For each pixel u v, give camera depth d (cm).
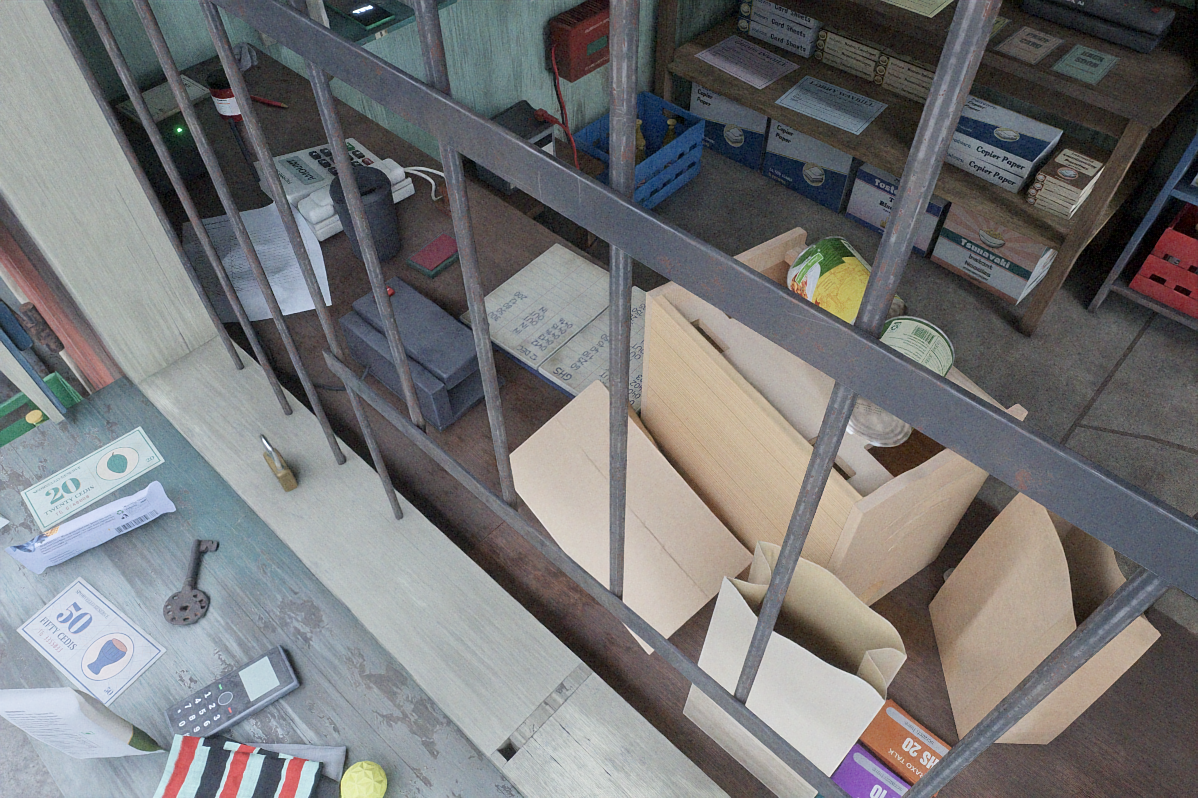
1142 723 88.2
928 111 21.8
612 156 31.7
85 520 92.3
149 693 85.5
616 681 91.2
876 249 271.9
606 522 90.9
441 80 37.3
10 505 99.8
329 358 74.4
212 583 93.3
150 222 98.8
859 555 78.5
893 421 74.2
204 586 93.0
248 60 170.9
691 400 88.8
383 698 85.1
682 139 276.7
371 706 84.6
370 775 76.8
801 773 53.7
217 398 107.6
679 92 311.5
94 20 66.3
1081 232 217.1
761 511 86.0
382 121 217.1
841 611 68.8
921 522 83.6
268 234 138.8
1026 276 246.5
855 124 260.7
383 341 111.8
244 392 108.2
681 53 288.5
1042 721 82.7
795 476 76.9
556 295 127.9
